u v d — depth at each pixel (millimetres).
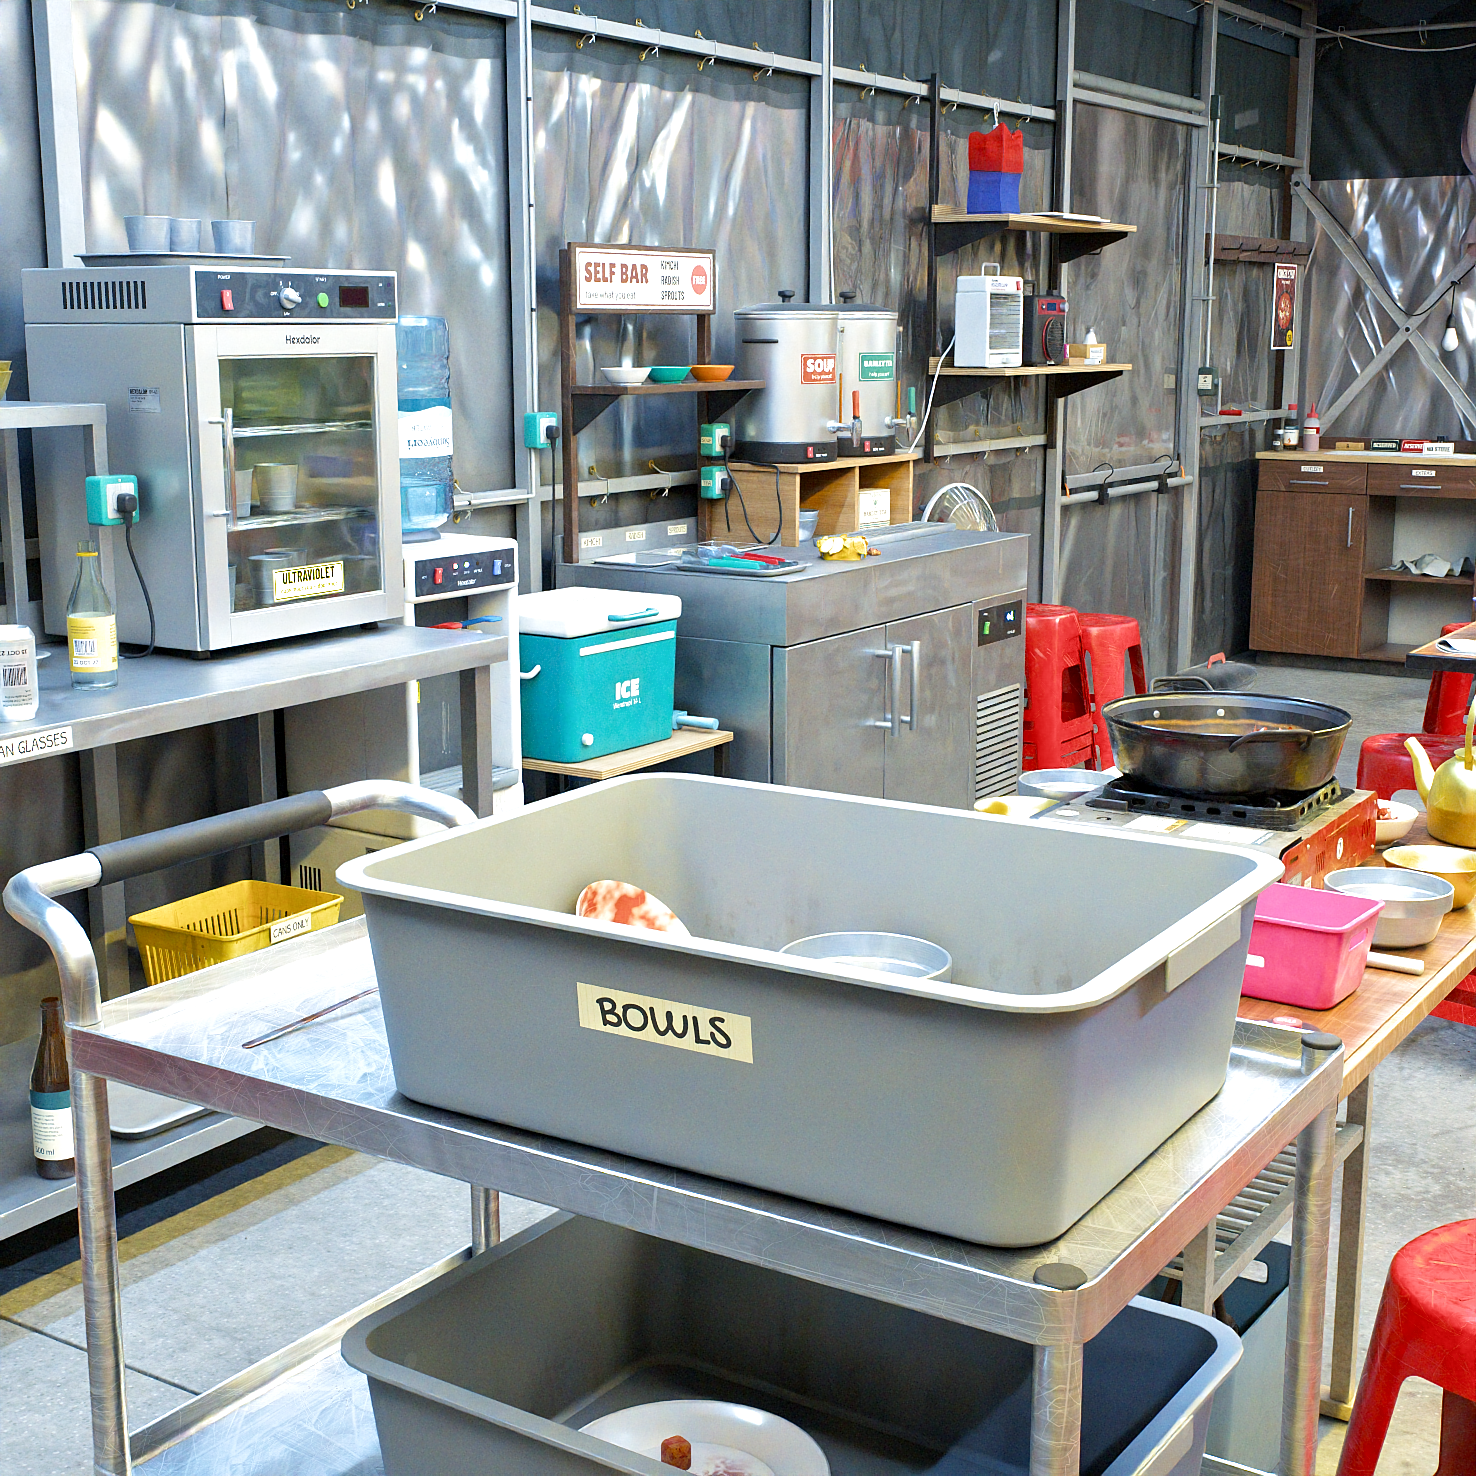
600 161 4673
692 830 1584
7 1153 2980
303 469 3623
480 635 3502
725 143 5076
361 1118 1271
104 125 3537
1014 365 5977
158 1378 2754
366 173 4083
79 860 1518
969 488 5643
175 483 3179
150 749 3750
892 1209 1146
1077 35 6711
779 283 5357
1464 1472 2274
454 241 4298
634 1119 1230
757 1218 1117
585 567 4517
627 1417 1548
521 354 4441
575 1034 1237
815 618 4355
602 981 1215
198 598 3200
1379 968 2053
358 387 3526
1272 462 8265
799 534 4971
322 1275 3043
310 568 3378
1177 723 2506
